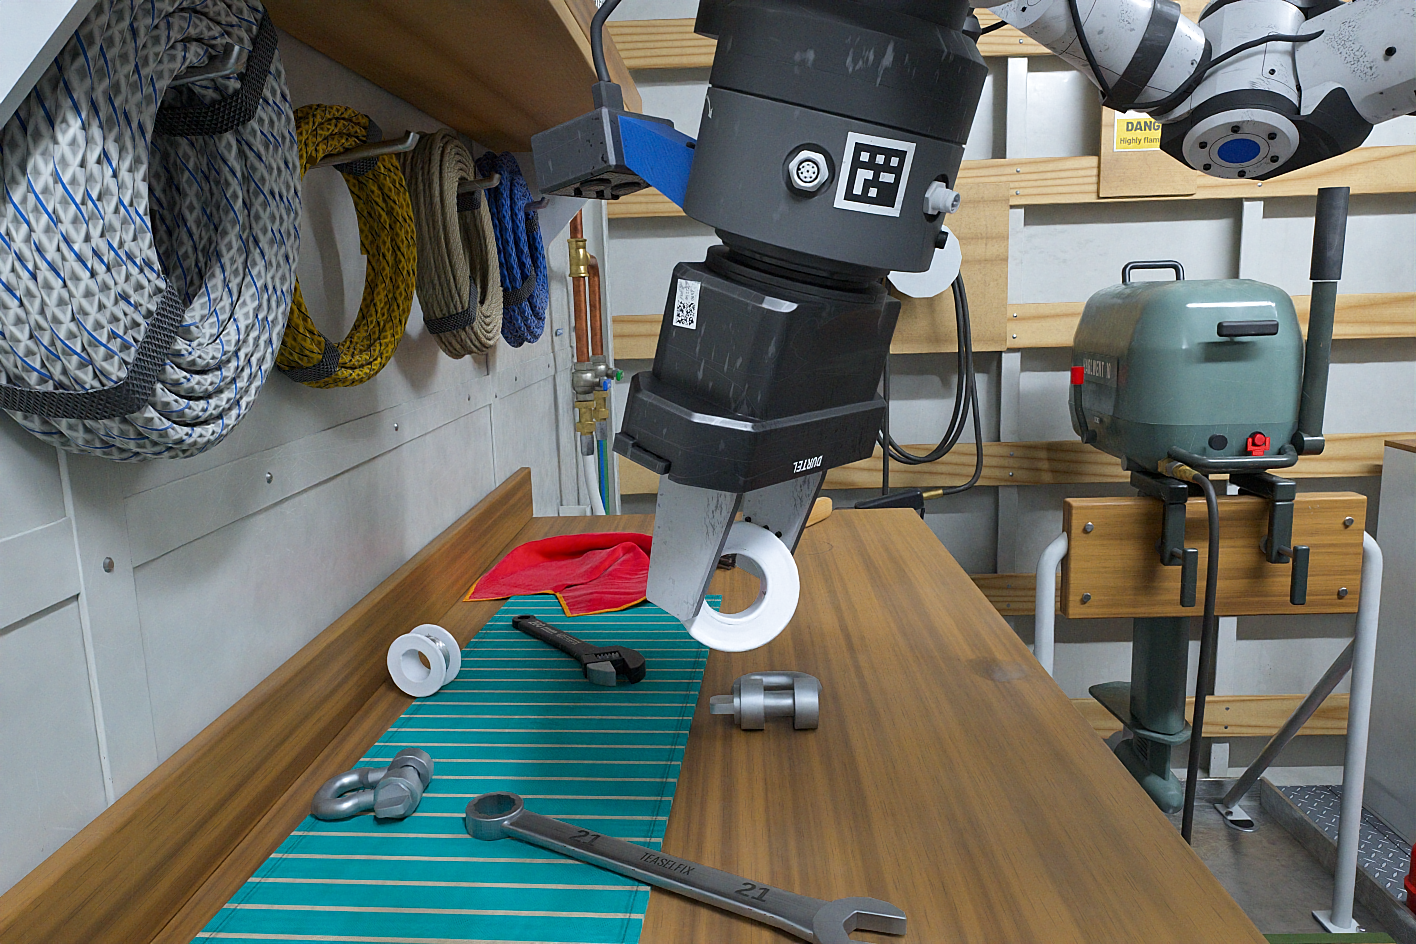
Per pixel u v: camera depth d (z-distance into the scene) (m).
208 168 0.514
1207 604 1.482
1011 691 0.757
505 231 1.097
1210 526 1.474
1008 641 0.863
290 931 0.487
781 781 0.629
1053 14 0.731
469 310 0.896
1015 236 2.164
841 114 0.300
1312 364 1.585
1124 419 1.689
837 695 0.759
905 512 1.365
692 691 0.765
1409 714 2.072
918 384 2.293
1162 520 1.644
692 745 0.683
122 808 0.475
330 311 0.770
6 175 0.360
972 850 0.546
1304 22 0.752
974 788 0.613
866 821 0.579
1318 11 0.754
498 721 0.721
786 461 0.347
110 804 0.485
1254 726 2.320
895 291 2.102
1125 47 0.747
